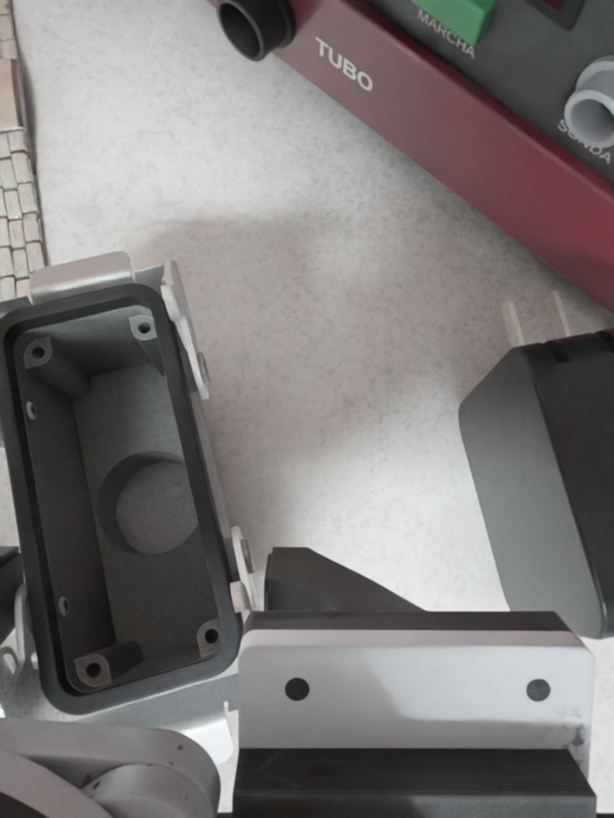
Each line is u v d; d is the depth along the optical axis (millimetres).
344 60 212
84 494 185
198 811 59
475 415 197
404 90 203
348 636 81
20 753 60
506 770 77
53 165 239
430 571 206
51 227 233
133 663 169
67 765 61
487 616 87
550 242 209
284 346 224
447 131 204
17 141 234
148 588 184
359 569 206
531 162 189
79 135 242
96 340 177
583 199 185
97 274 173
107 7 256
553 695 80
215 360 222
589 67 156
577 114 161
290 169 241
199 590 184
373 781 74
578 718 80
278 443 215
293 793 72
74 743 62
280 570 136
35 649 145
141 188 237
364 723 80
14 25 253
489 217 221
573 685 80
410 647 79
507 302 175
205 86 249
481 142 197
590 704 80
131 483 211
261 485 212
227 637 140
